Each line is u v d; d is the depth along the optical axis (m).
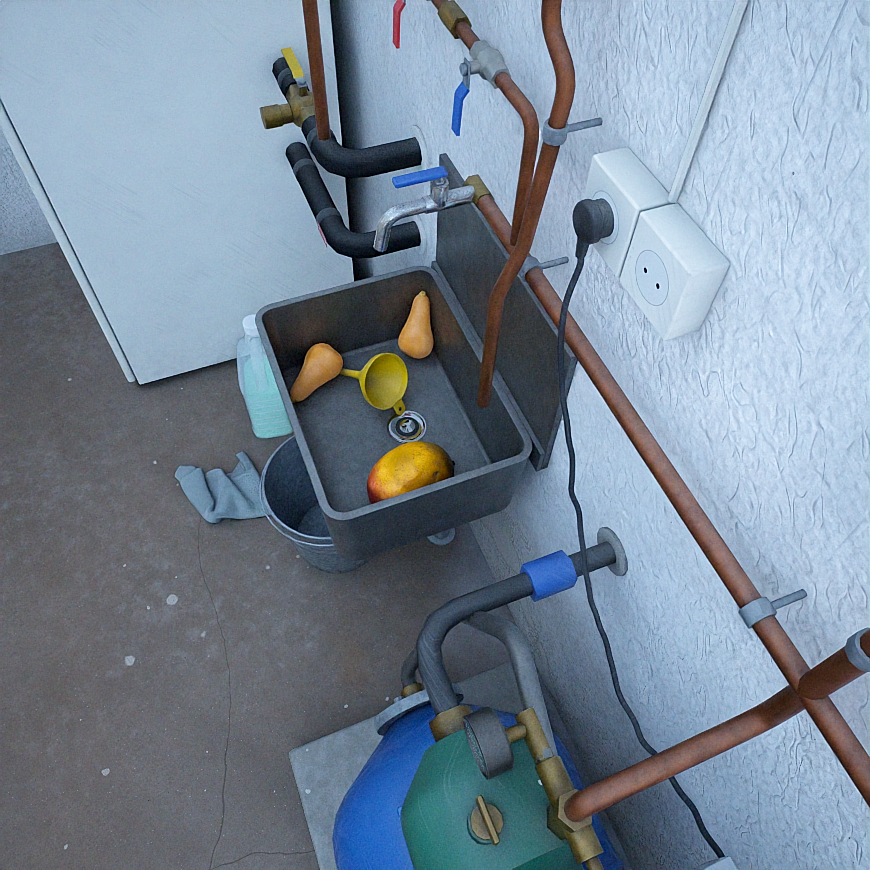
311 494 1.737
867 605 0.593
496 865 0.726
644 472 0.874
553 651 1.424
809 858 0.786
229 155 1.514
